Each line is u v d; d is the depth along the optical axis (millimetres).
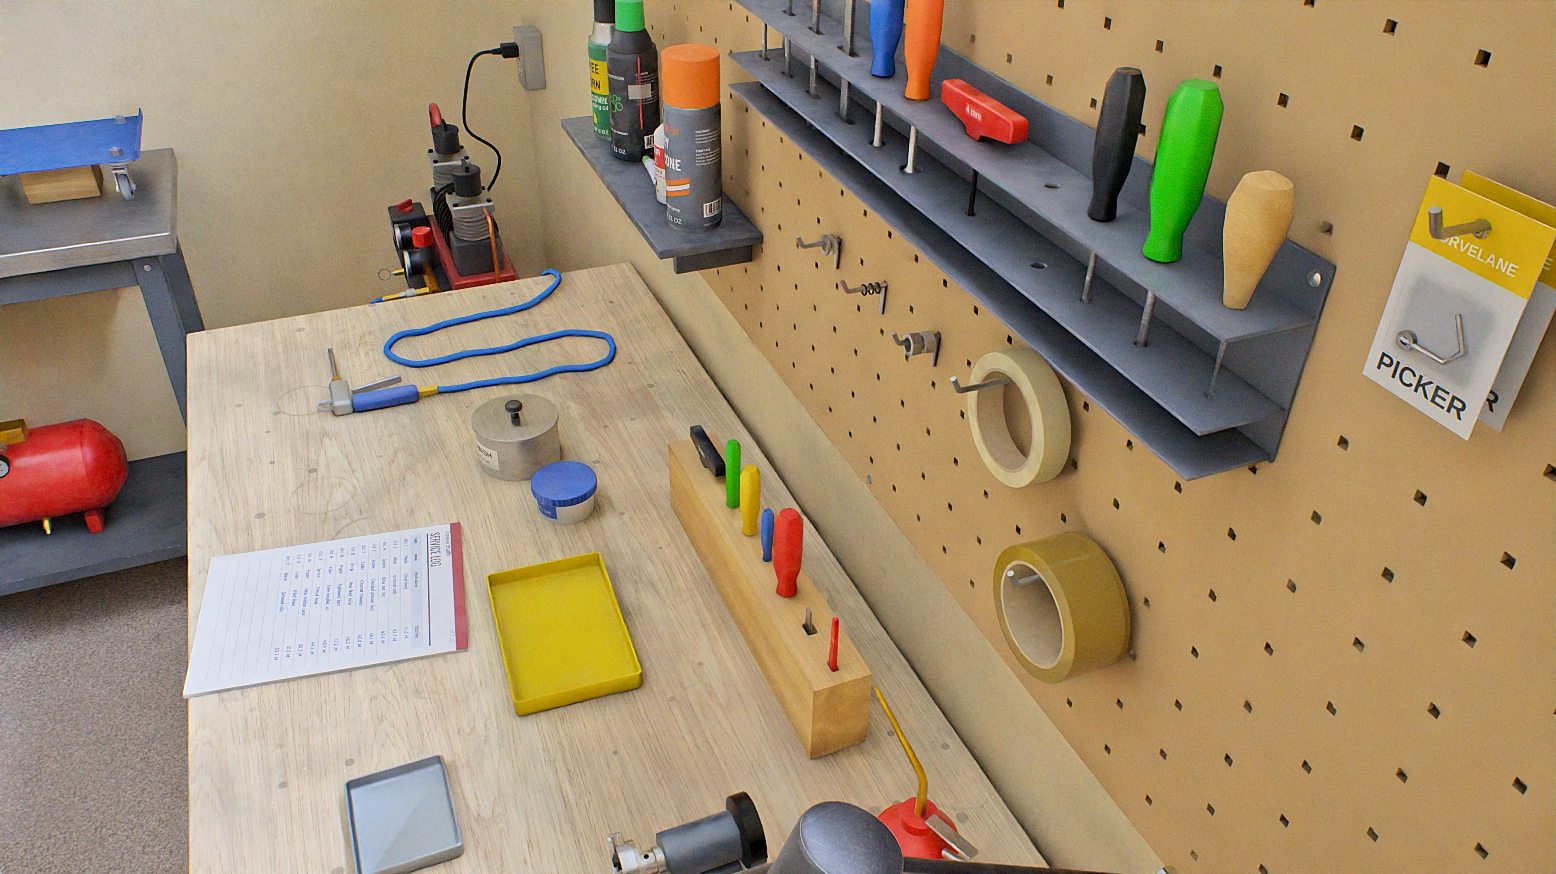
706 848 919
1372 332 585
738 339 1597
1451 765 594
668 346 1756
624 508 1431
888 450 1158
